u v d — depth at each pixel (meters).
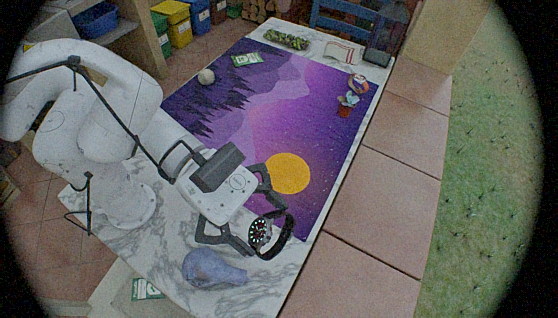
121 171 0.457
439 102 0.891
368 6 1.736
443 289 1.156
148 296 0.715
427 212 0.622
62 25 1.112
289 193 0.619
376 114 0.832
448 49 0.942
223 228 0.350
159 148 0.356
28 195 1.357
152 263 0.507
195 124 0.745
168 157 0.355
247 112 0.783
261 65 0.936
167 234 0.546
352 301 0.496
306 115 0.785
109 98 0.278
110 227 0.547
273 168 0.662
